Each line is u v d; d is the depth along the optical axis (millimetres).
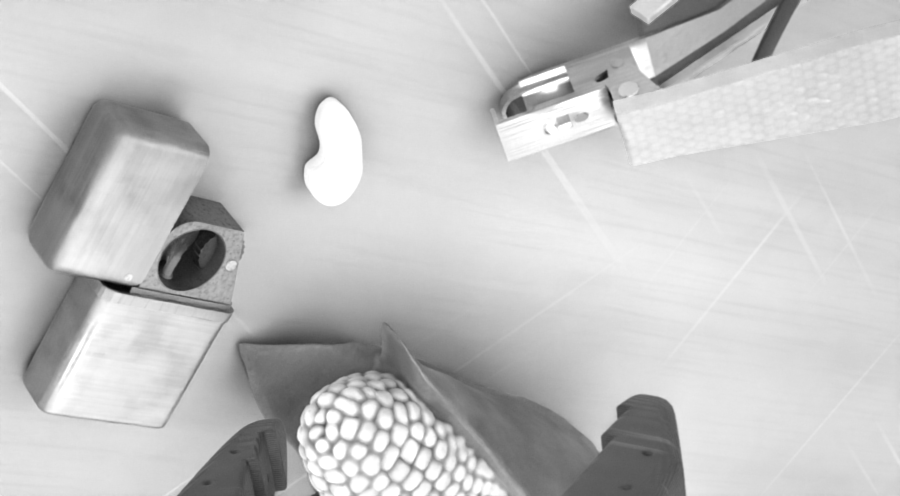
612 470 265
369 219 473
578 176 500
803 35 509
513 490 476
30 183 417
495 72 464
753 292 567
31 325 441
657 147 453
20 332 441
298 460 514
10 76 398
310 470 465
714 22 472
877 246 583
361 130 454
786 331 587
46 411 437
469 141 474
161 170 410
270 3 419
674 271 543
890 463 664
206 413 487
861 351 614
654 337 557
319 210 463
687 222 533
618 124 448
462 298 507
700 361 575
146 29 408
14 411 455
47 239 415
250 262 463
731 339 576
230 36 419
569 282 524
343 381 471
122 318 431
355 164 444
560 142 467
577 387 554
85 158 409
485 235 497
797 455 632
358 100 448
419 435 460
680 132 449
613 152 501
